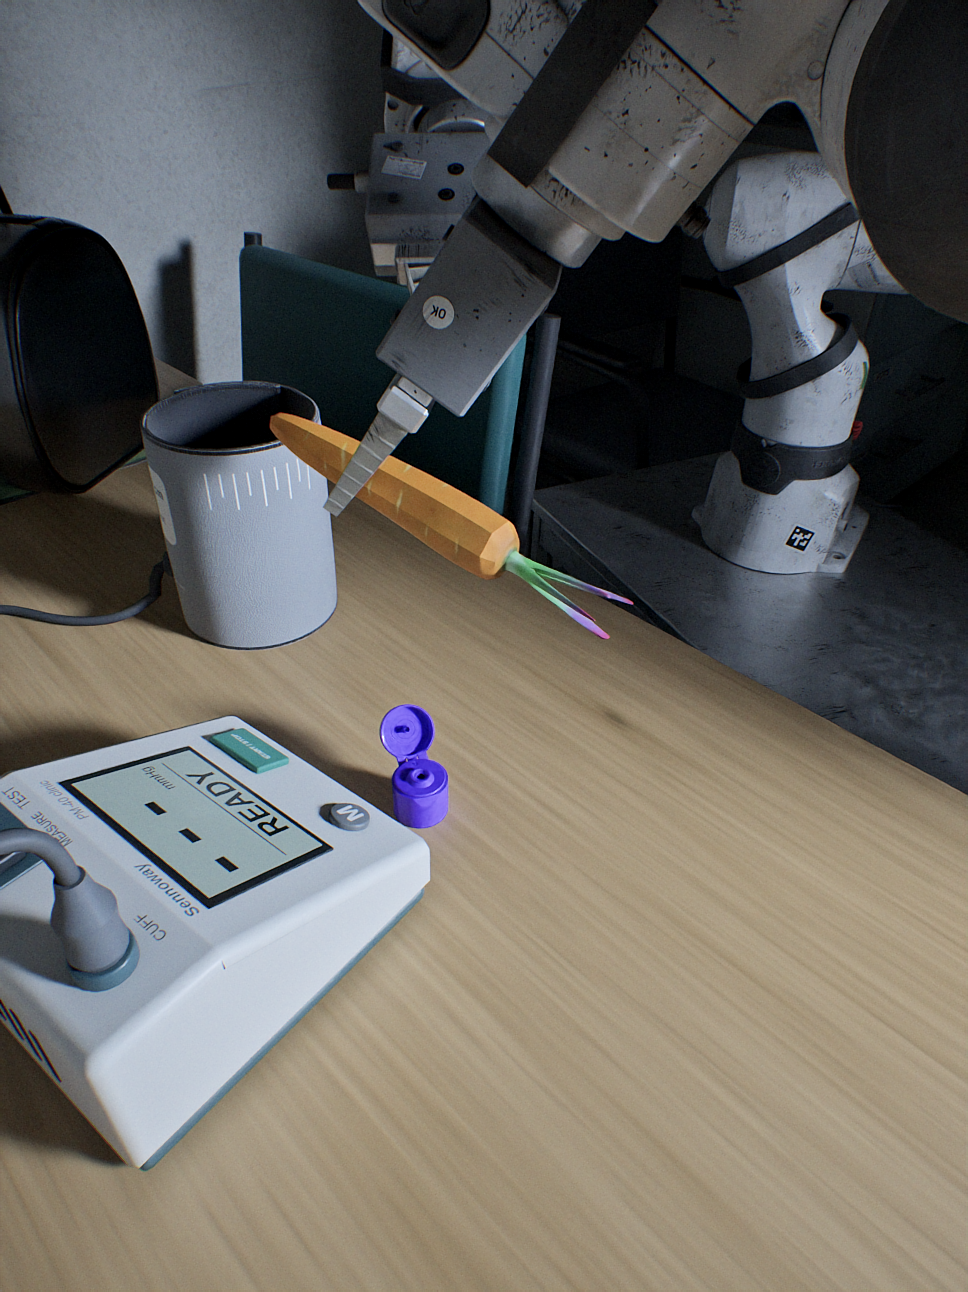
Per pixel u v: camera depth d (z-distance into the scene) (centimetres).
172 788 35.3
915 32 18.7
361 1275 27.6
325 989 34.6
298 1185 29.7
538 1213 29.2
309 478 49.4
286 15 106.0
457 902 39.1
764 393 84.0
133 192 102.9
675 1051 33.8
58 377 63.1
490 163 29.6
